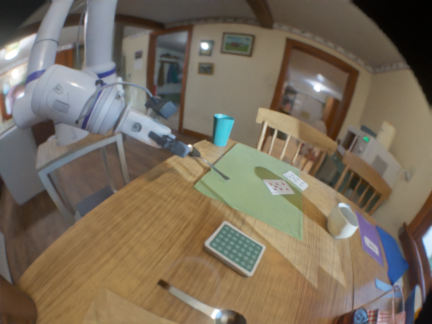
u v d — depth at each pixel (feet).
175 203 1.002
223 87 5.718
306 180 1.516
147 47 5.679
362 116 2.785
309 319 0.484
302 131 2.001
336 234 0.862
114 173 5.032
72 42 3.187
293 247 0.837
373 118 2.073
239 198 1.103
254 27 3.097
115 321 0.425
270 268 0.727
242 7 2.102
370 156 1.532
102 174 4.919
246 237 0.806
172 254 0.740
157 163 5.771
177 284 0.629
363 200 2.471
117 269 0.627
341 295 0.550
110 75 1.345
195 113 7.302
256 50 3.869
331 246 0.850
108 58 1.138
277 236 0.894
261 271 0.712
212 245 0.747
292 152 9.237
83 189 4.238
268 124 2.206
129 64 6.954
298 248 0.832
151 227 0.841
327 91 9.932
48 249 0.576
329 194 1.394
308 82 10.820
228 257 0.707
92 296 0.494
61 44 2.659
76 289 0.488
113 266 0.633
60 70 0.338
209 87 6.029
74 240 0.675
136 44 5.712
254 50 3.908
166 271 0.669
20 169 2.624
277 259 0.770
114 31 2.878
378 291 0.456
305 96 13.896
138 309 0.492
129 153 6.174
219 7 2.397
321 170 5.379
